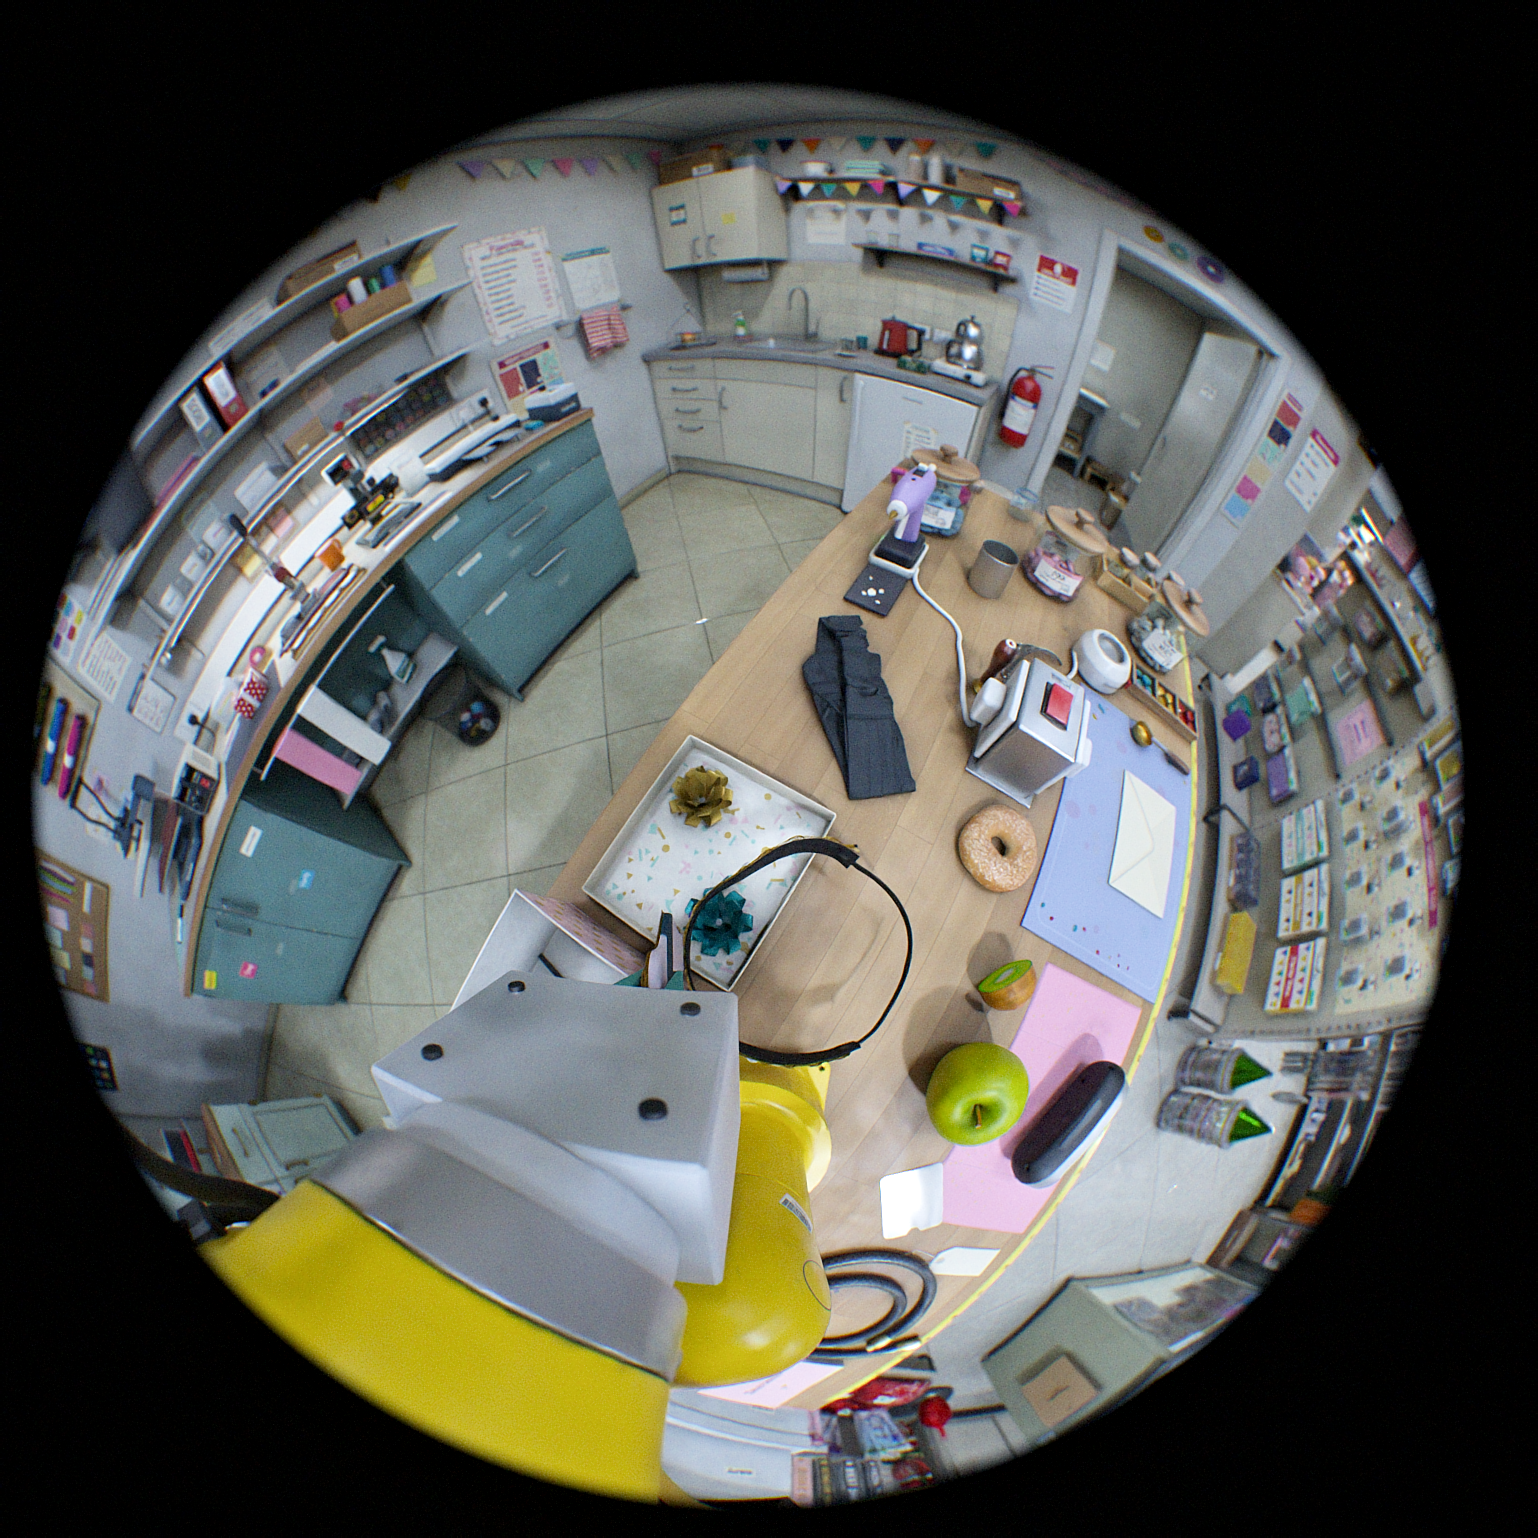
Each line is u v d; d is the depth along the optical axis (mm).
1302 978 374
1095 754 399
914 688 445
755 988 347
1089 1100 226
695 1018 107
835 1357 147
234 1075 646
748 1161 167
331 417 466
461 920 1266
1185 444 772
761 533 1862
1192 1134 535
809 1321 58
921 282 743
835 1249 237
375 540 750
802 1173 178
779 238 691
